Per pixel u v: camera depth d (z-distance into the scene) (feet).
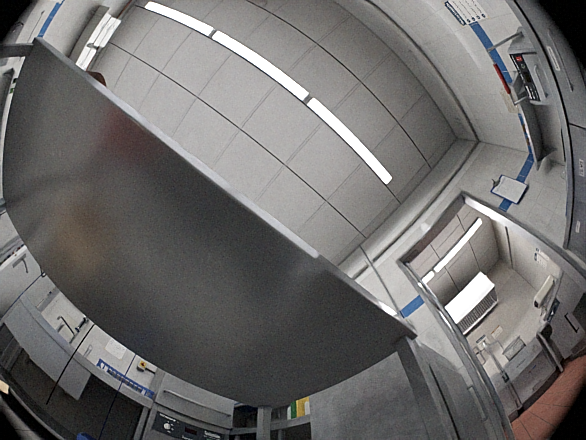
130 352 5.015
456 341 2.848
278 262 1.073
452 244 8.044
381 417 1.650
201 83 5.457
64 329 3.475
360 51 4.977
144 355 1.624
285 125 6.149
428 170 6.640
